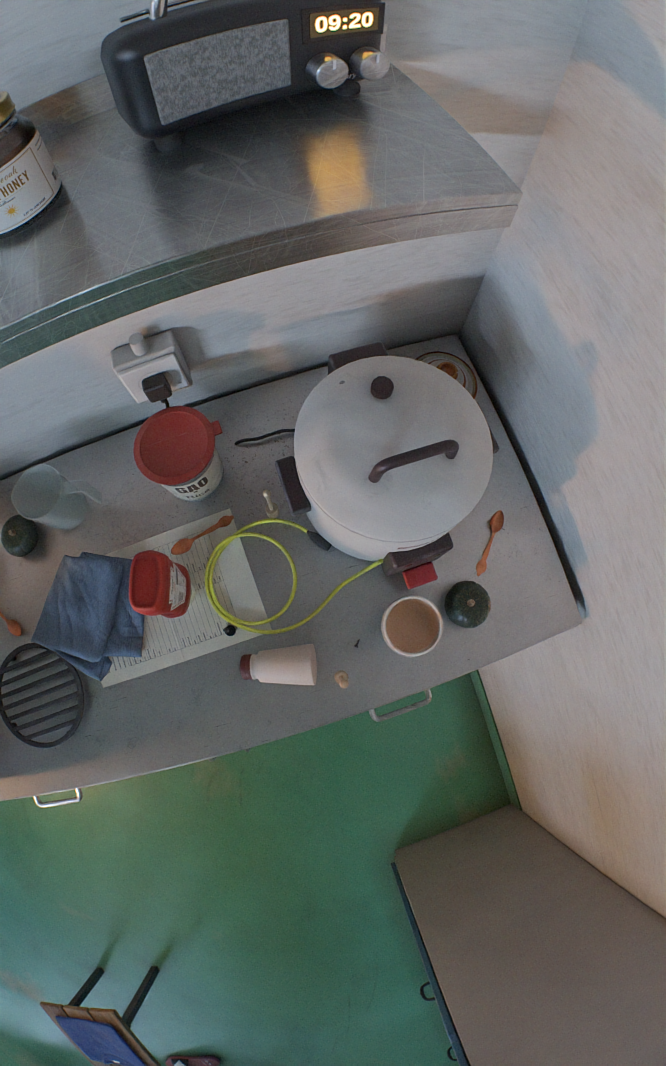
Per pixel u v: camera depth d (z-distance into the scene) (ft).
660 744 1.926
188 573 2.327
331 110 0.893
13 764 2.216
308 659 2.169
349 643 2.379
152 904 4.409
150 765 2.236
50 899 4.356
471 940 2.584
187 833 4.638
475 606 2.255
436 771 4.792
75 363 1.996
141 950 4.234
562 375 2.026
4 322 0.754
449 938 2.705
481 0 0.749
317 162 0.837
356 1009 4.036
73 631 2.304
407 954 4.248
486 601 2.263
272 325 2.270
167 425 2.177
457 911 3.036
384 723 4.924
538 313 2.016
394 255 2.006
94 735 2.267
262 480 2.572
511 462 2.591
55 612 2.337
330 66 0.741
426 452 1.681
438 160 0.843
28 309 0.758
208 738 2.272
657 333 1.360
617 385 1.681
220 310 2.034
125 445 2.629
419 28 0.887
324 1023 3.974
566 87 1.102
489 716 4.720
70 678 2.335
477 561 2.467
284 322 2.276
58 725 2.222
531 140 1.421
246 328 2.226
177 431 2.170
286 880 4.513
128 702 2.310
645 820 2.108
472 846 4.051
